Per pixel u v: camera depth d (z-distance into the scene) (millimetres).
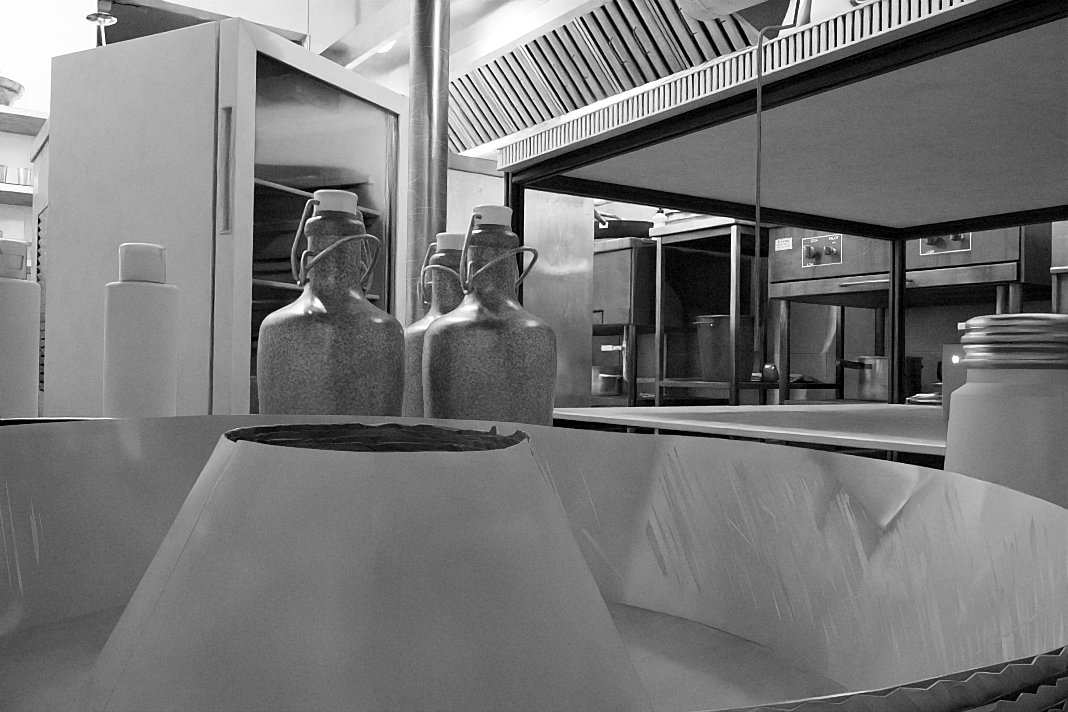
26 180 4751
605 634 155
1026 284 2634
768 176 1844
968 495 181
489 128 5783
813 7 1183
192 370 1436
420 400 668
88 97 1559
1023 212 2181
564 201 2741
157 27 7179
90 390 1544
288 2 5964
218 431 266
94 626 216
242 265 1416
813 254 3132
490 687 131
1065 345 288
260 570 133
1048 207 2132
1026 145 1566
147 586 147
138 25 7143
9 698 171
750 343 3502
